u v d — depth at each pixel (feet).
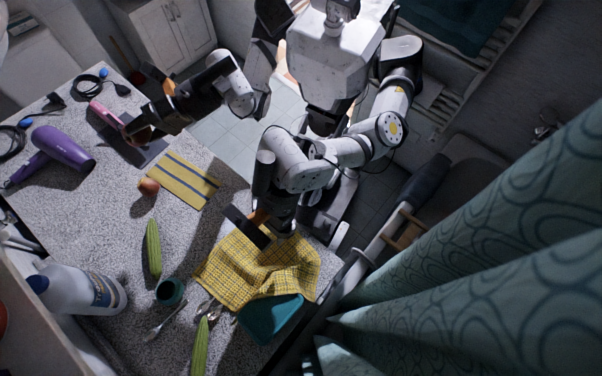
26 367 1.245
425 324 0.700
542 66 3.491
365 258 3.880
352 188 5.838
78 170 3.101
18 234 2.951
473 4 3.242
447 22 3.508
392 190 6.450
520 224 0.653
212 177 3.203
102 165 3.255
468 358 0.767
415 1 3.617
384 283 1.645
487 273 0.570
